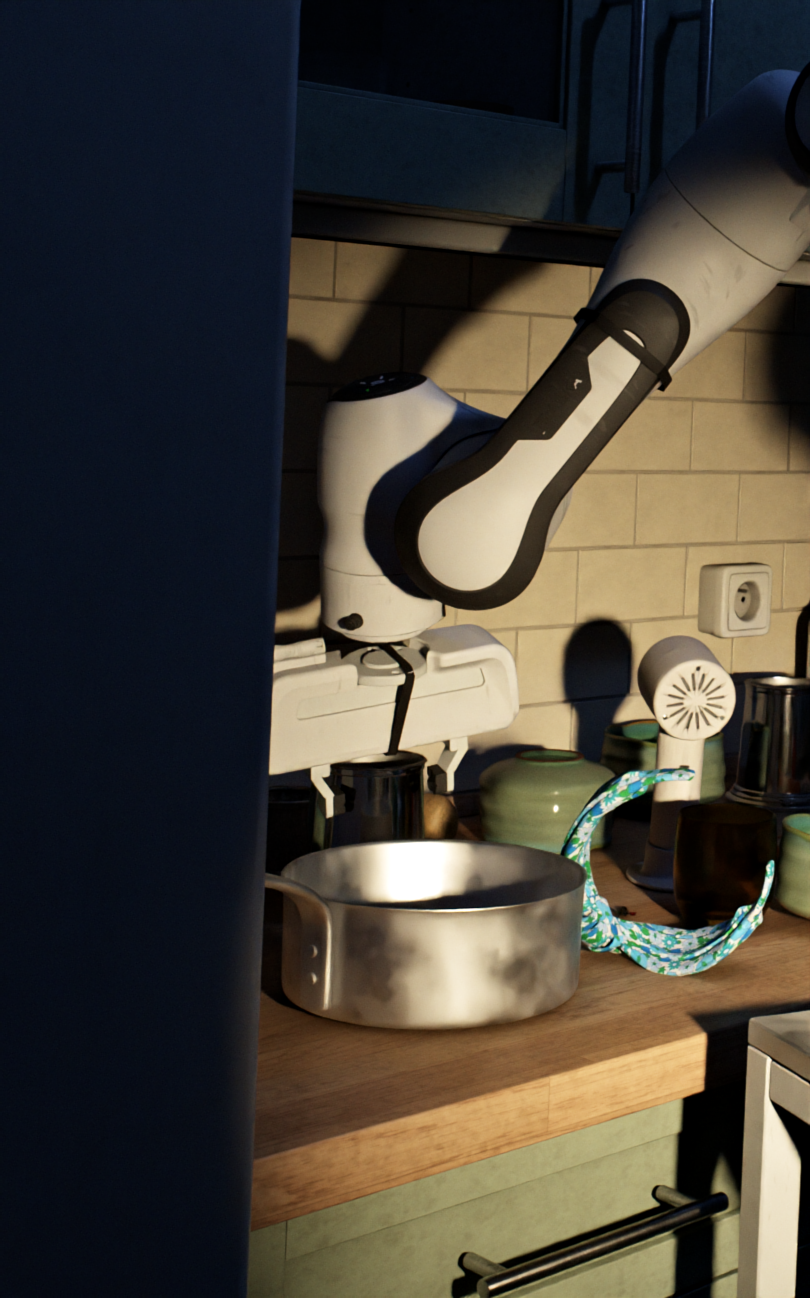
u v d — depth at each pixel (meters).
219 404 1.004
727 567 2.170
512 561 1.383
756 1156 1.251
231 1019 1.024
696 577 2.189
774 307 2.260
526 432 1.372
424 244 1.589
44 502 0.940
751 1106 1.259
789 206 1.382
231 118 1.002
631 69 1.599
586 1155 1.325
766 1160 1.245
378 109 1.474
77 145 0.944
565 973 1.376
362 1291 1.209
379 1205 1.206
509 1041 1.309
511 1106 1.224
